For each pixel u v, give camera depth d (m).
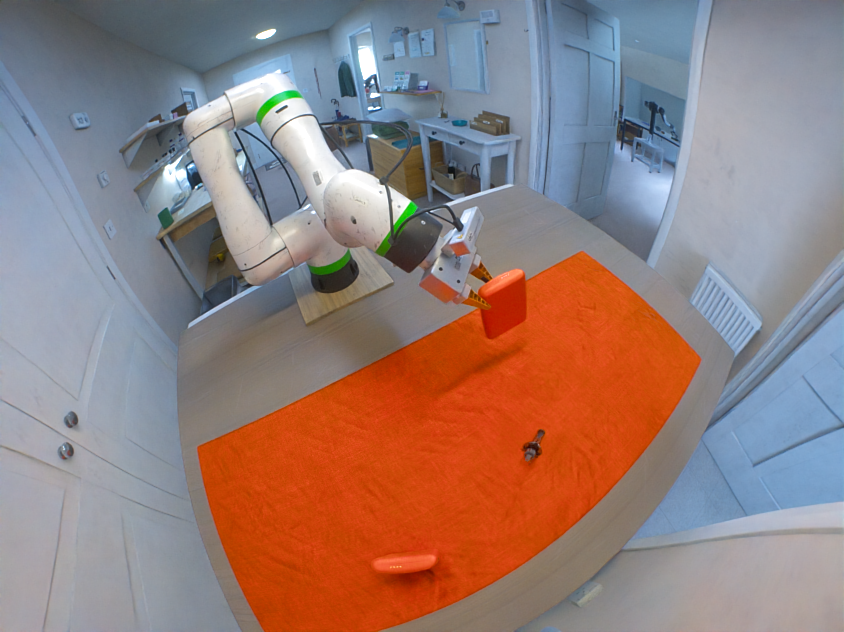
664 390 0.548
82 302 0.492
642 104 3.310
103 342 0.588
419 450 0.560
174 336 1.229
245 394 0.674
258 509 0.474
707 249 0.843
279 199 3.248
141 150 1.020
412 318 0.789
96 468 0.325
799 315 0.350
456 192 2.315
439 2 1.306
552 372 0.639
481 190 1.892
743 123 0.362
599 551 0.350
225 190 0.533
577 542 0.380
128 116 0.764
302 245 0.707
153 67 0.942
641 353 0.629
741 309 0.670
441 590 0.359
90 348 0.499
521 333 0.721
